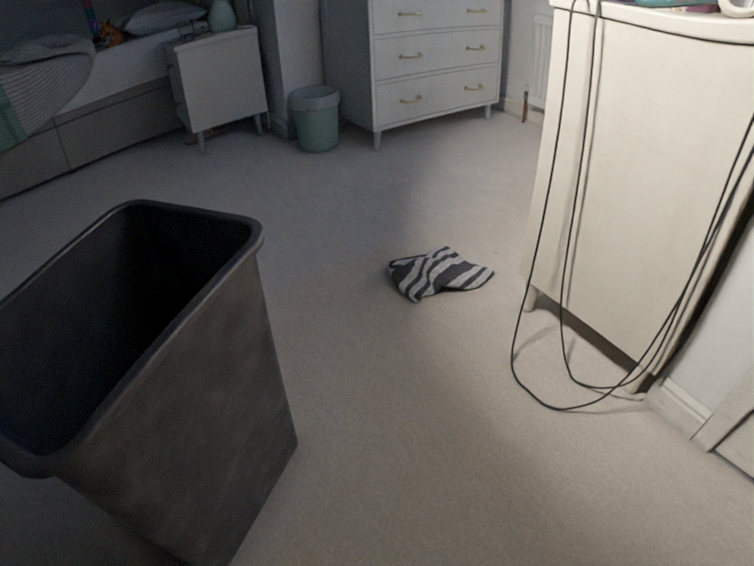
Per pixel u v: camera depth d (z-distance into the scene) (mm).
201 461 505
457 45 1797
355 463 802
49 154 1850
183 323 407
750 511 627
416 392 928
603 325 863
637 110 614
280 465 763
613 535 630
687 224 613
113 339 630
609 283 812
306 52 1856
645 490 687
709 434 706
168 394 423
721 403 677
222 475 562
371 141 1988
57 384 525
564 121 758
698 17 465
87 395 583
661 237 669
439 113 1955
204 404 492
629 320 796
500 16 1834
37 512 675
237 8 2006
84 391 577
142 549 639
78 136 1907
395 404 906
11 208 1780
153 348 380
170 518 451
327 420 881
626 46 576
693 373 723
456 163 1779
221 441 545
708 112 508
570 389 903
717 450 711
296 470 791
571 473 745
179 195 1682
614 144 684
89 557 617
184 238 607
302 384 955
